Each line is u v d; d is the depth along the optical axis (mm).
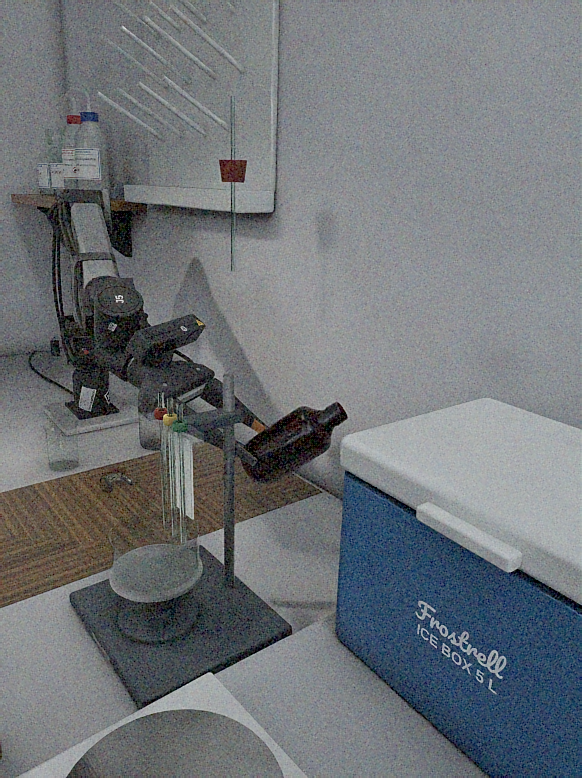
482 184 673
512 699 417
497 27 628
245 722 427
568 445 516
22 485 956
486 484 445
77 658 617
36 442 1111
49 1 1488
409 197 755
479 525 416
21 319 1643
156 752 389
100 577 742
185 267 1229
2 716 549
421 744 474
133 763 381
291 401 1022
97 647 632
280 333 1014
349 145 820
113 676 596
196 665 588
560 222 611
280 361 1028
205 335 1213
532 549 384
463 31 659
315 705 507
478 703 443
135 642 615
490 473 462
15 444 1100
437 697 477
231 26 958
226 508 666
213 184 1075
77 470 1010
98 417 1203
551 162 608
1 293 1595
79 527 845
